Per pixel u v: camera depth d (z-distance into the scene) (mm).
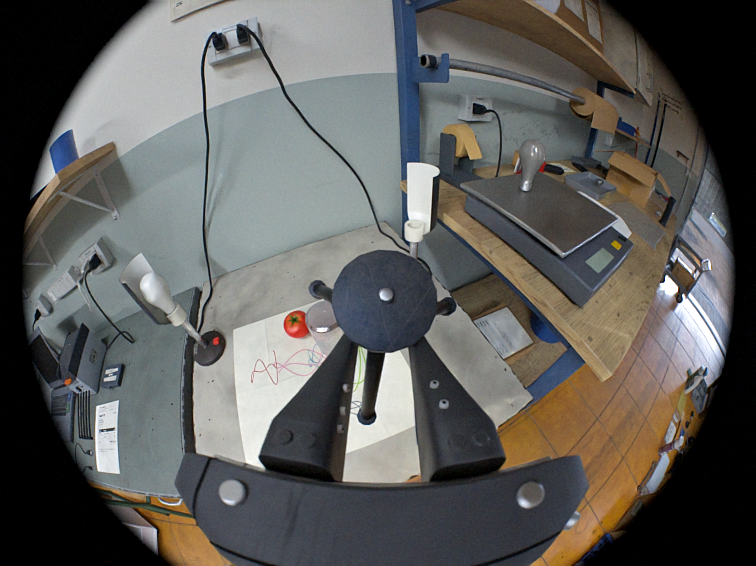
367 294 92
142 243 456
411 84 461
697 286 1106
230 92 365
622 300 285
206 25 223
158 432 291
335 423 56
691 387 482
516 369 849
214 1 180
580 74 609
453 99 577
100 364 367
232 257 626
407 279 95
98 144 237
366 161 620
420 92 535
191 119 358
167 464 246
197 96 331
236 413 351
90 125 189
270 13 271
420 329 88
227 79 341
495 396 354
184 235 515
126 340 457
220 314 527
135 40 133
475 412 55
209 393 376
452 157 561
